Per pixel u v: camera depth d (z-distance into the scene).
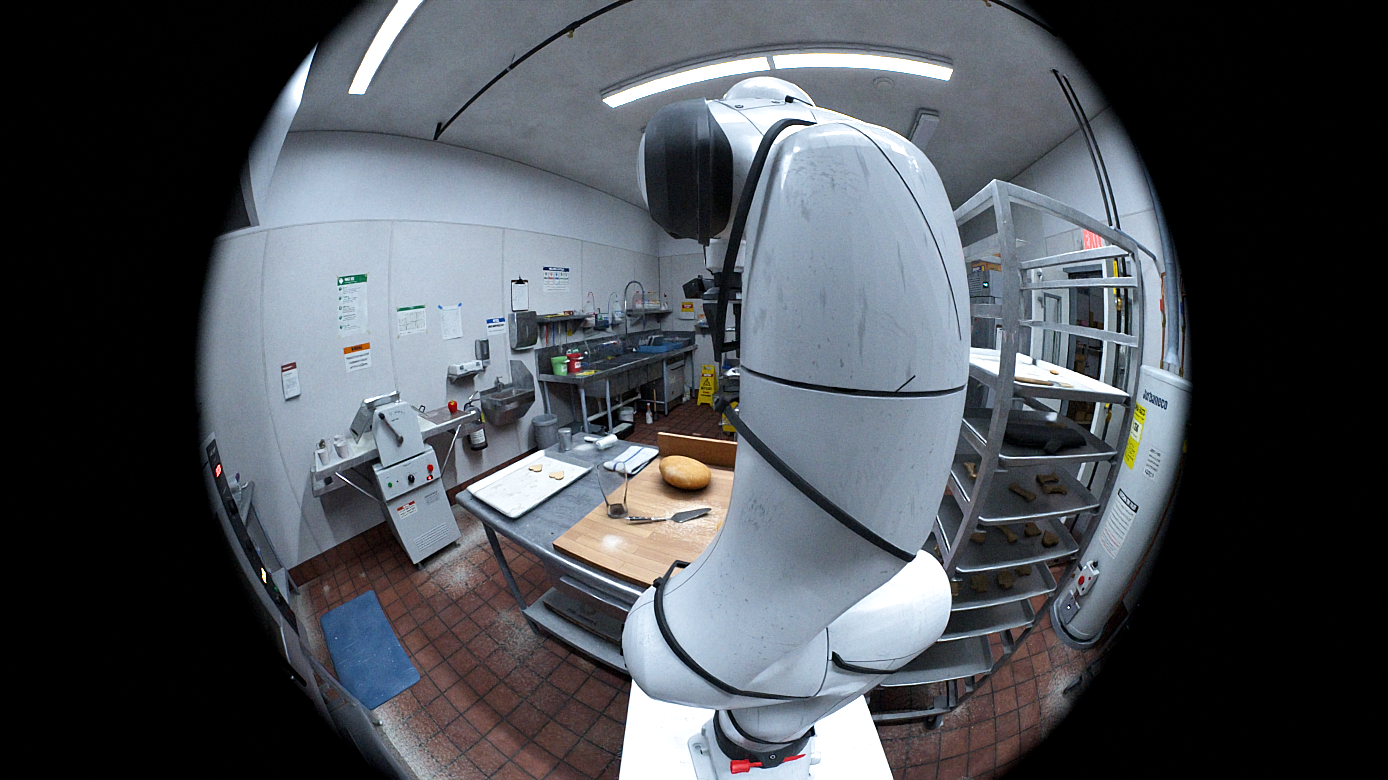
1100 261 0.714
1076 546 0.264
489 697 0.711
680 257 5.365
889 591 0.152
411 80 0.739
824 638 0.136
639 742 0.245
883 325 0.085
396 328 1.717
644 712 0.304
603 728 0.719
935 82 1.019
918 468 0.091
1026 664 0.406
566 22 0.848
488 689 0.754
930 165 0.081
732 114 0.139
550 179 3.002
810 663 0.127
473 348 2.475
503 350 2.810
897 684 0.501
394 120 1.007
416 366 1.928
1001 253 0.320
